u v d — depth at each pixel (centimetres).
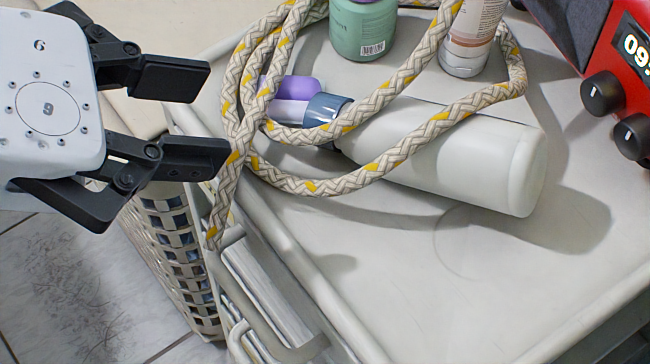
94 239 139.5
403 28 67.0
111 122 84.9
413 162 55.9
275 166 61.4
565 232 58.9
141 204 90.9
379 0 60.4
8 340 131.7
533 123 63.0
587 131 62.6
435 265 57.8
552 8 61.2
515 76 61.1
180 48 87.5
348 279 57.4
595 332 74.7
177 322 132.9
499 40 65.4
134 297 134.8
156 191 87.1
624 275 57.2
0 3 91.8
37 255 138.2
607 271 57.6
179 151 48.6
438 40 53.3
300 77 63.1
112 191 45.7
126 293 135.2
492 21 60.0
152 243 104.3
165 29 88.7
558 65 65.3
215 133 62.6
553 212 59.6
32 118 43.8
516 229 59.0
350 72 65.1
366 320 56.0
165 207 90.4
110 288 135.6
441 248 58.4
